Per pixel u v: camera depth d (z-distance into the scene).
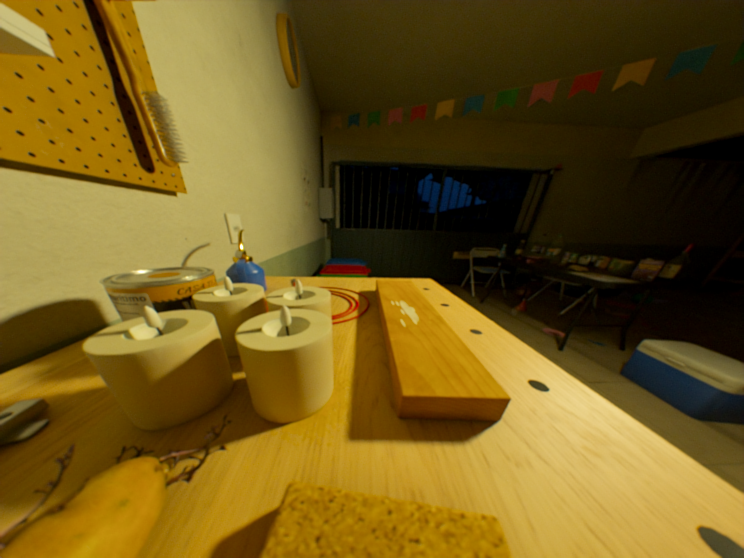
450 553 0.091
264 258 0.920
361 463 0.145
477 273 3.221
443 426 0.174
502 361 0.262
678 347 1.138
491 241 2.996
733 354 1.566
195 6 0.494
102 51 0.296
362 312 0.390
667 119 2.317
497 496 0.129
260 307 0.260
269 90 0.929
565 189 2.808
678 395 1.054
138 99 0.317
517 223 3.069
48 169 0.263
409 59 1.589
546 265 1.780
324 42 1.462
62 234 0.277
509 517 0.120
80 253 0.296
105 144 0.303
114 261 0.338
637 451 0.158
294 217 1.378
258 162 0.839
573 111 2.214
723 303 2.745
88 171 0.284
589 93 1.920
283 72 1.102
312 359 0.156
